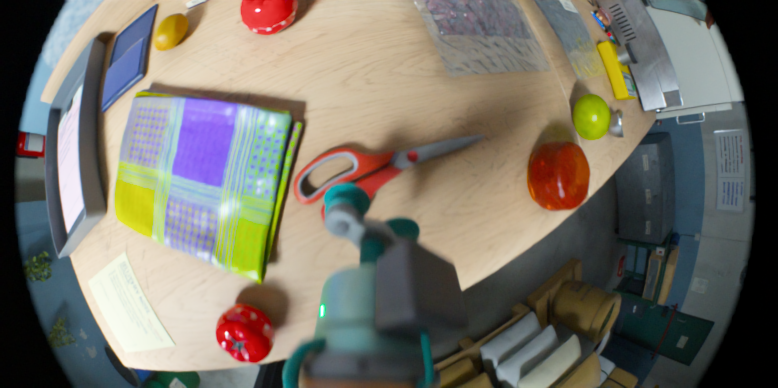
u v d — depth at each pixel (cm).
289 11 17.5
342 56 21.9
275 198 19.8
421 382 5.8
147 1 13.1
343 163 22.2
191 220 17.7
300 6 20.6
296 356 6.4
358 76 22.3
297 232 21.4
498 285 129.5
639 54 31.5
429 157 23.2
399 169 22.3
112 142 15.1
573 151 21.5
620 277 182.6
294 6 17.7
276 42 20.3
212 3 17.7
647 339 120.1
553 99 28.4
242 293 20.1
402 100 23.3
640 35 27.0
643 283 146.3
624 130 35.8
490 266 26.1
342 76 22.0
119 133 15.5
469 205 25.1
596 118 23.1
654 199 108.5
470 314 125.9
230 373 94.2
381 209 23.1
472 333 127.1
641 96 38.4
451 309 7.5
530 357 89.3
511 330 114.1
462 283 25.3
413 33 23.4
